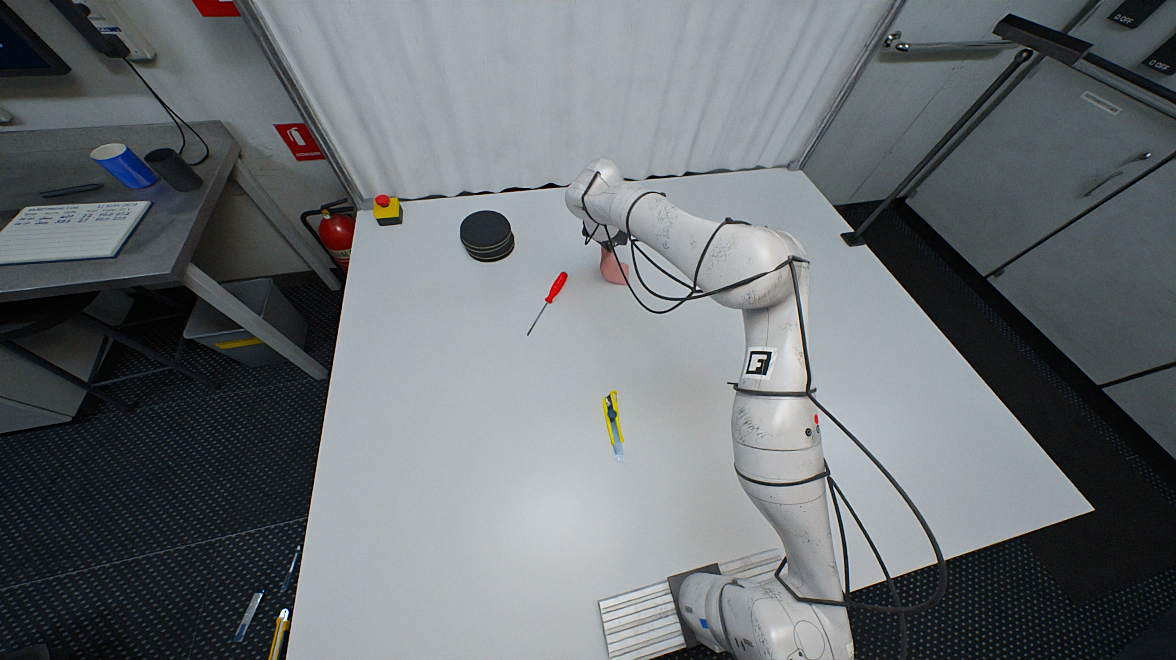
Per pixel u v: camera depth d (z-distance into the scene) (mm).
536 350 950
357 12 819
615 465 807
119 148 1054
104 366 1535
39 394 1311
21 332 1066
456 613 652
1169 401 1539
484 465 789
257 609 1176
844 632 379
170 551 1243
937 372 993
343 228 1467
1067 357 1829
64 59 1013
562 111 1098
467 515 736
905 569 734
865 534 353
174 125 1174
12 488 1312
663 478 799
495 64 973
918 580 1339
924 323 1084
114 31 960
